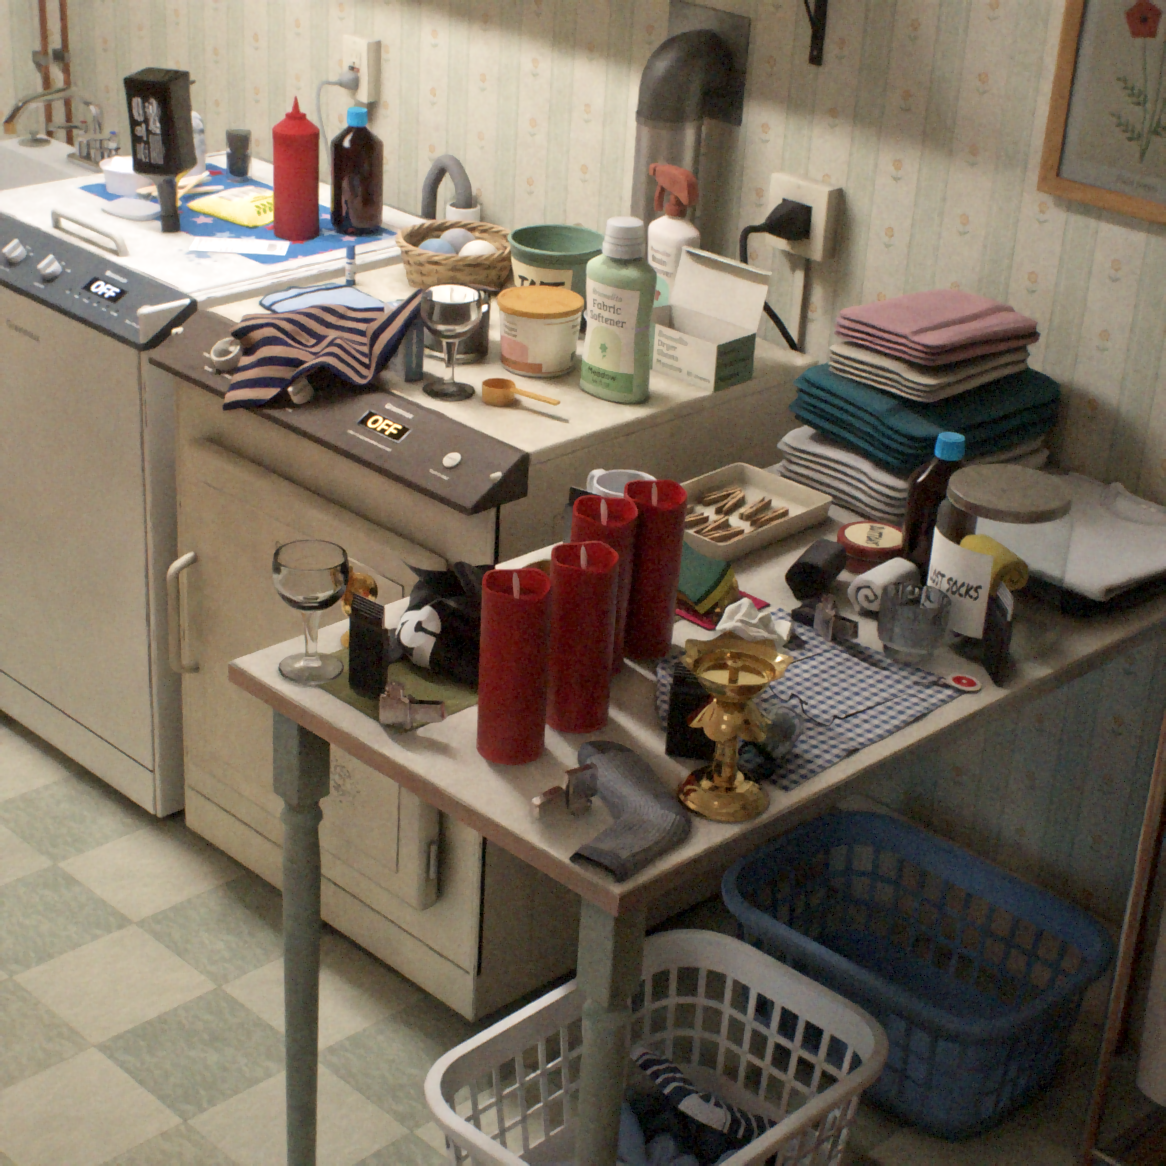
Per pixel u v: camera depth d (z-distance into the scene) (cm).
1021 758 351.1
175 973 354.7
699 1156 316.7
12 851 383.8
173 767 387.7
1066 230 318.5
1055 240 320.3
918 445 301.6
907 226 338.3
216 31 447.8
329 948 362.7
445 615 263.3
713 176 363.4
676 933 326.0
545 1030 310.1
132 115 374.4
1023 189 321.7
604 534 255.3
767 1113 325.7
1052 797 348.8
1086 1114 306.8
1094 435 324.7
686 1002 329.0
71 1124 321.3
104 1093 327.8
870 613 283.5
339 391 326.2
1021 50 315.7
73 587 388.3
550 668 250.5
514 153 395.6
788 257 356.8
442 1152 319.6
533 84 387.4
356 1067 335.8
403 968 351.4
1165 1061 298.8
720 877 376.3
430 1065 337.1
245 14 439.6
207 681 360.8
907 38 328.9
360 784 337.5
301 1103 290.2
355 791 339.0
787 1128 288.1
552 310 327.3
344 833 344.4
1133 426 319.5
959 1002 355.7
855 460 308.8
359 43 412.0
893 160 336.8
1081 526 301.2
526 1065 338.2
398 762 245.0
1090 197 311.8
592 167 382.6
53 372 372.9
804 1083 337.6
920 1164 322.5
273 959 359.3
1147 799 284.4
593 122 379.5
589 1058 241.2
